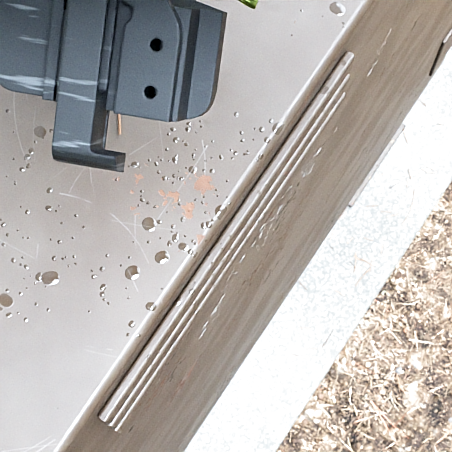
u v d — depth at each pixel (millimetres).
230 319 924
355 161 1093
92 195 539
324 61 552
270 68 551
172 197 539
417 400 1494
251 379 1496
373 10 669
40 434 518
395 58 902
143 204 538
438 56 1216
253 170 542
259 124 545
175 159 542
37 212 538
